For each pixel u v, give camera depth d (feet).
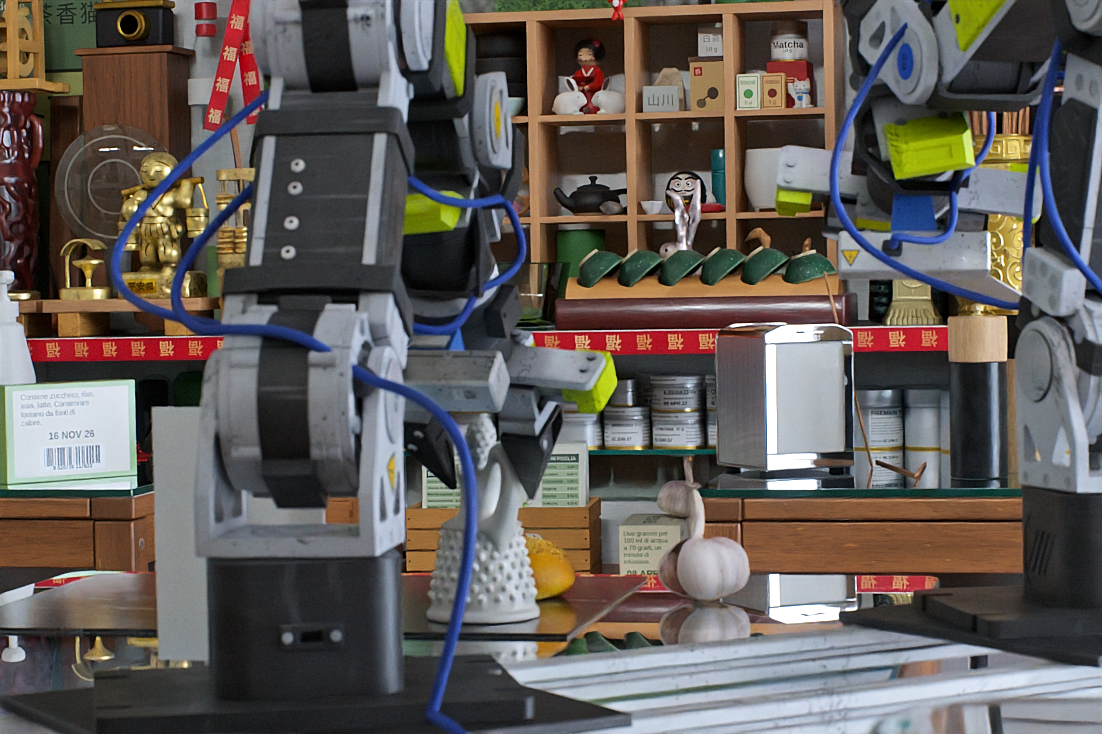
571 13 9.770
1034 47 4.762
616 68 10.230
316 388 3.625
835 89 9.638
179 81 10.440
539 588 5.422
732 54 9.659
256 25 3.996
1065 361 4.398
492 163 4.661
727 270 9.243
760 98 9.714
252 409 3.636
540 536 9.248
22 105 10.237
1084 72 4.353
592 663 4.232
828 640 4.464
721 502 8.098
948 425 9.415
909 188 5.165
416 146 4.616
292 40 3.941
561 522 9.242
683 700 4.235
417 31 3.970
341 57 3.941
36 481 8.846
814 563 8.064
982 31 4.676
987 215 5.486
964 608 4.393
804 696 3.843
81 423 8.947
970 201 5.373
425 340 4.821
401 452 3.801
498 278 4.806
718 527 8.109
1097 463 8.781
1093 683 4.117
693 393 9.853
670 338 9.235
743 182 9.900
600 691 4.241
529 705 3.587
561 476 9.426
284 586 3.599
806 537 8.065
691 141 10.183
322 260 3.819
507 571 5.141
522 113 10.313
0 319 9.538
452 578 5.134
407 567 9.313
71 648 4.947
